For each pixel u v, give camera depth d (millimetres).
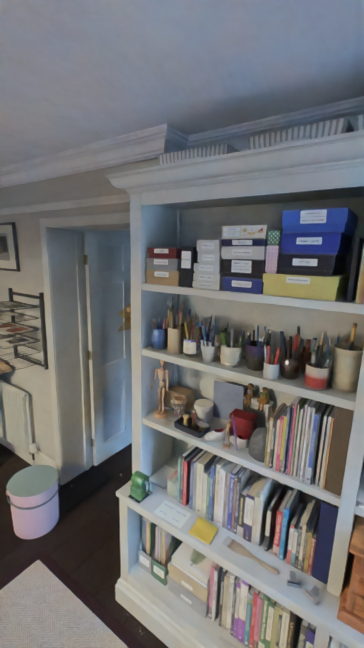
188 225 1569
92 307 2498
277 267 1082
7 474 2665
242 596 1333
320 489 1102
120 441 2999
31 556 1957
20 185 2243
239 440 1327
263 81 1025
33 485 2084
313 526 1175
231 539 1319
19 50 894
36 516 2049
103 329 2641
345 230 964
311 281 1011
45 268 2201
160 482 1634
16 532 2092
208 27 786
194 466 1422
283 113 1251
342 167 892
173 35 818
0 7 737
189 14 745
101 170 1772
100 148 1648
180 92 1107
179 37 825
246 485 1355
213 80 1026
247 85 1051
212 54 892
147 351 1457
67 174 1923
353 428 992
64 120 1367
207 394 1667
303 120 1239
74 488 2525
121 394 2935
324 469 1094
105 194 1783
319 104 1171
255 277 1121
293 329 1353
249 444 1290
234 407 1509
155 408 1649
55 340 2314
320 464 1097
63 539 2077
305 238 1006
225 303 1520
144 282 1425
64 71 994
